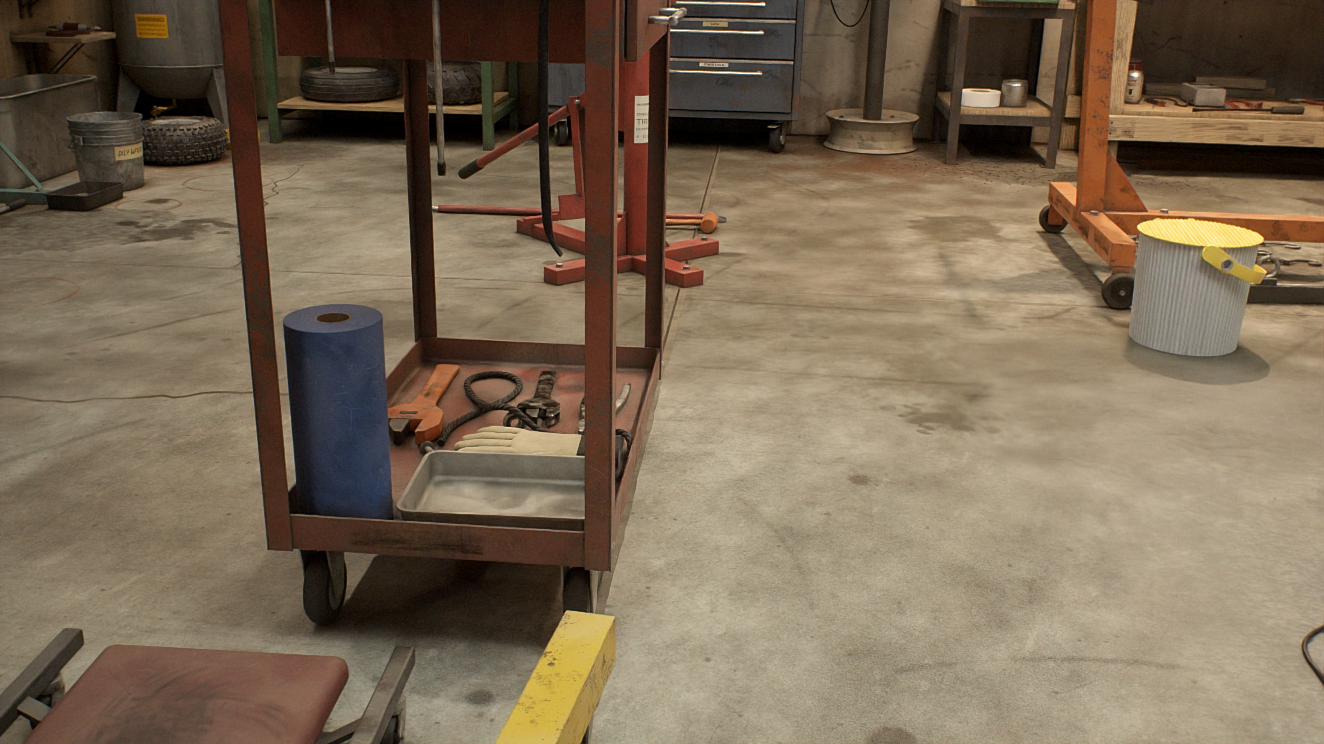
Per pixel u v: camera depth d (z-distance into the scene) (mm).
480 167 3949
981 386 2612
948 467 2221
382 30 1522
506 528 1569
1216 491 2145
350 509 1604
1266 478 2200
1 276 3258
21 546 1884
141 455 2207
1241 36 5275
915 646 1669
